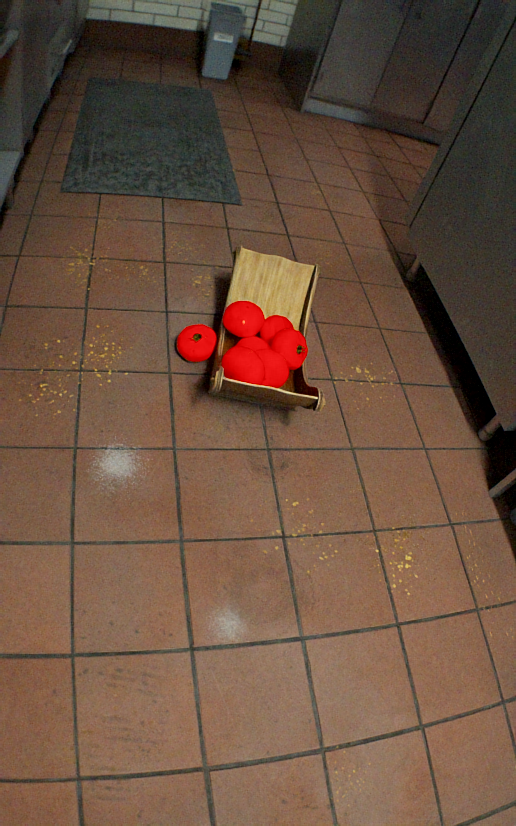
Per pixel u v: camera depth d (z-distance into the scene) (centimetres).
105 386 107.7
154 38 237.2
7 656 73.4
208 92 217.3
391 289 154.0
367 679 85.1
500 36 100.7
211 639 83.4
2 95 110.5
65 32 161.4
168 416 107.3
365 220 176.0
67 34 167.0
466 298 124.0
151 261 135.2
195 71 234.8
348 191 186.7
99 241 134.8
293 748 75.5
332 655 86.4
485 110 110.2
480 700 86.6
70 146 162.7
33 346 109.2
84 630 78.9
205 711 76.2
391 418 122.4
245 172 176.2
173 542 92.3
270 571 93.2
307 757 75.1
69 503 91.0
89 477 95.0
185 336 113.6
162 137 178.3
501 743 82.2
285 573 93.6
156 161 166.3
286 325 114.9
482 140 112.9
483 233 116.1
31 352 108.1
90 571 85.0
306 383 105.5
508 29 97.6
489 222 113.6
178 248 140.5
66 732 69.0
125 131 175.7
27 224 133.3
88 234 135.6
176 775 69.2
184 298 129.0
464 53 202.4
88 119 176.6
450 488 114.6
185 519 95.0
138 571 87.2
